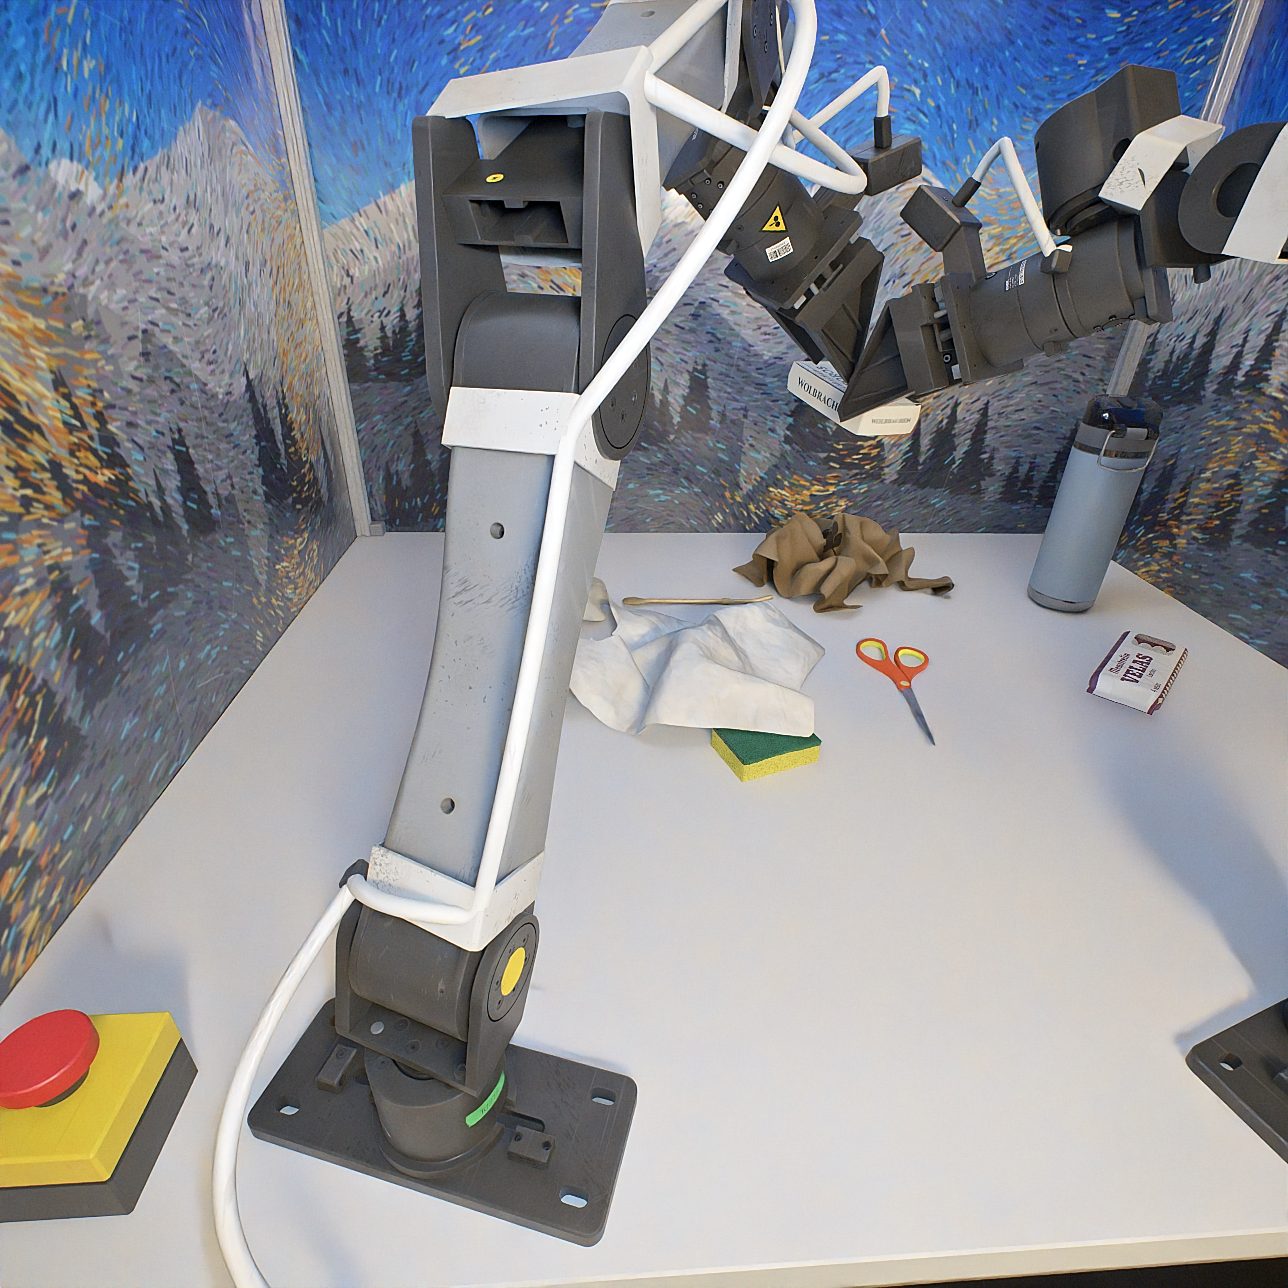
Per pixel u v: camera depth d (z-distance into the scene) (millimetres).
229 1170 254
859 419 572
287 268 838
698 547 1078
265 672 745
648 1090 392
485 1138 353
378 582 941
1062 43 853
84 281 500
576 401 272
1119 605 943
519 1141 351
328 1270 320
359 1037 332
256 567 754
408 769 319
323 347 946
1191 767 651
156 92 586
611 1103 385
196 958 454
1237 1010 443
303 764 620
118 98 538
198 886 503
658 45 256
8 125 436
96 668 509
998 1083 400
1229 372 881
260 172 771
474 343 291
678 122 321
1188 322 940
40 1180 315
